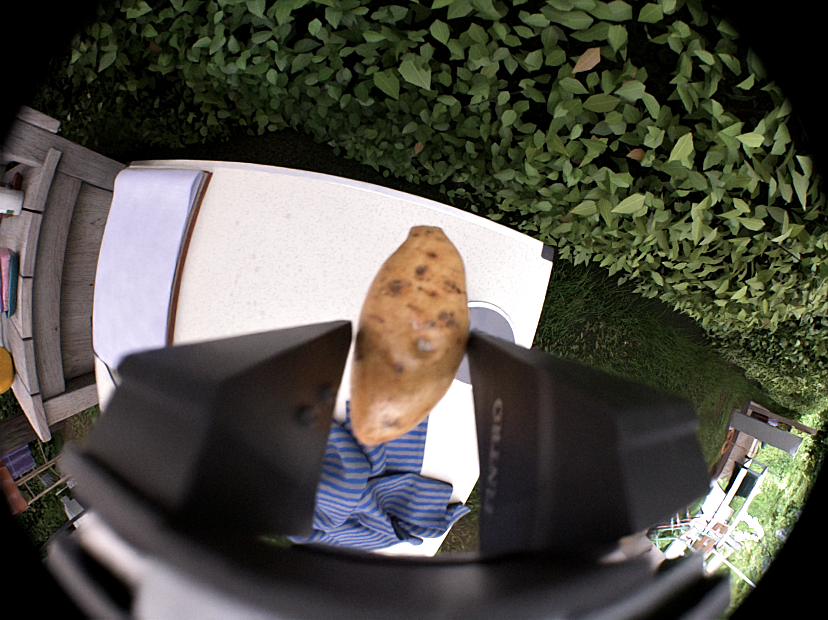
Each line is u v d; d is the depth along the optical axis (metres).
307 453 0.063
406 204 0.284
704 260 0.325
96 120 0.306
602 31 0.109
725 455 1.414
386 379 0.099
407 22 0.241
